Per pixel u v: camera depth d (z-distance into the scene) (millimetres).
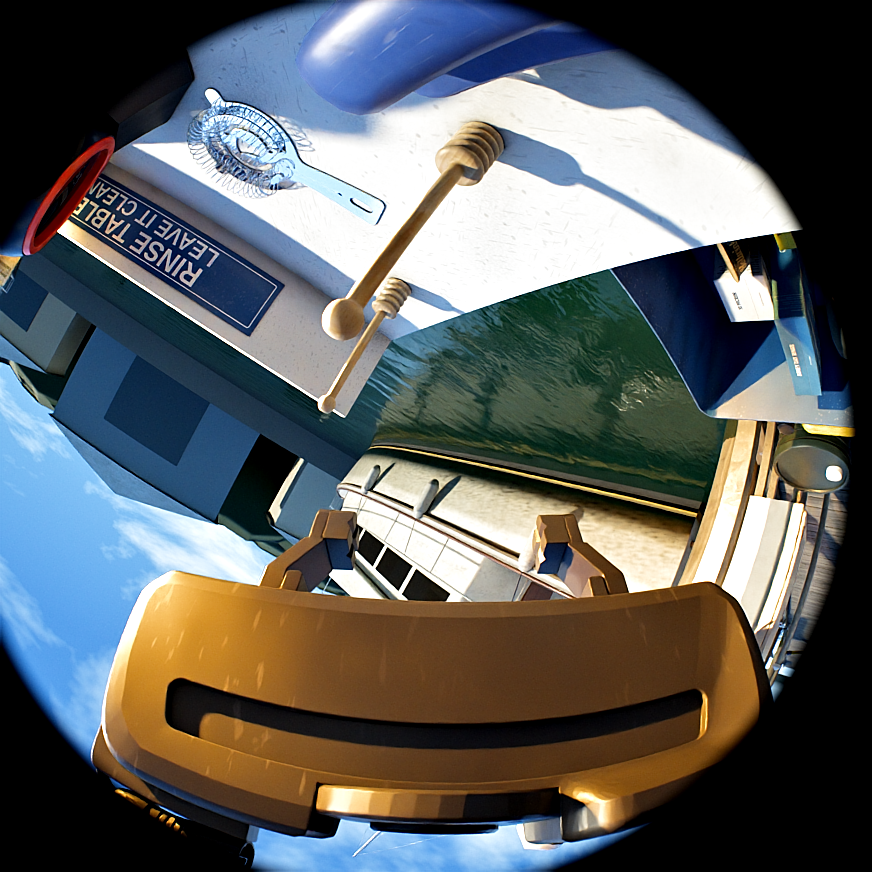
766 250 471
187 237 308
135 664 82
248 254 337
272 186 228
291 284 358
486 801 50
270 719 78
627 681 78
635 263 541
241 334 343
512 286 224
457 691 83
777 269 371
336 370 384
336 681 86
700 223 106
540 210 156
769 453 1019
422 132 141
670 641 85
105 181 255
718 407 654
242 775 62
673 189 102
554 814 52
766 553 870
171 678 81
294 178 211
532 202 153
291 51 109
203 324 327
